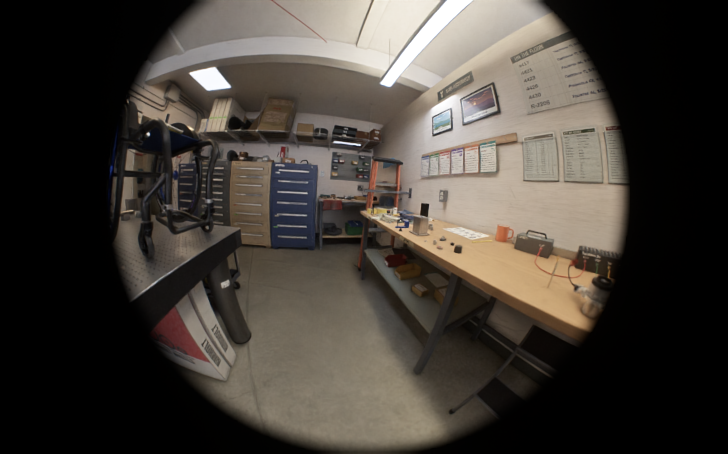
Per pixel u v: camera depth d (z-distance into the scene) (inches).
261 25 29.81
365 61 50.79
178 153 16.10
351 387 17.58
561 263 11.89
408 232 36.25
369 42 46.40
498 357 18.53
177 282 7.95
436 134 57.05
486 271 15.74
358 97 92.85
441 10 15.91
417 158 70.95
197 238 16.91
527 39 14.17
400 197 85.37
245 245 82.30
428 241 29.57
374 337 34.08
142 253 5.96
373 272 75.14
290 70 61.64
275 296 45.56
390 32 41.53
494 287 12.16
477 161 38.64
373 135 105.68
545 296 7.55
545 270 11.94
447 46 43.50
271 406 8.42
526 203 24.88
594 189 9.23
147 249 6.60
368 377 20.61
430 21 19.71
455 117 46.98
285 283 55.38
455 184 48.40
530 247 18.65
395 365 24.08
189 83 41.48
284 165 86.23
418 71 58.94
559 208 16.88
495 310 26.63
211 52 27.96
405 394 15.51
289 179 87.91
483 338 26.20
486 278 14.10
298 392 13.89
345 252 98.71
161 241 10.74
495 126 32.33
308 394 14.03
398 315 43.97
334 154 123.46
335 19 35.06
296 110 99.93
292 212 89.67
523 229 25.03
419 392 15.54
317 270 71.43
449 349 26.81
